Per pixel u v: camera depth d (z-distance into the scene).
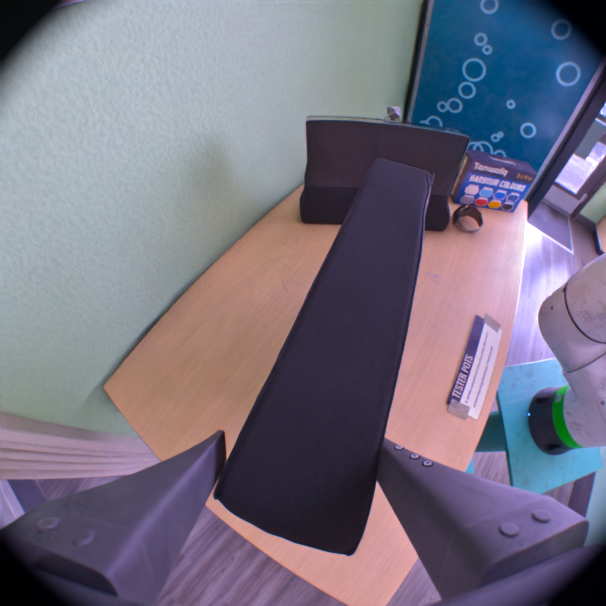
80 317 0.255
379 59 0.489
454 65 0.561
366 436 0.099
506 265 0.400
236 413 0.299
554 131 0.510
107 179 0.212
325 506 0.085
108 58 0.142
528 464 0.370
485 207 0.477
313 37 0.308
